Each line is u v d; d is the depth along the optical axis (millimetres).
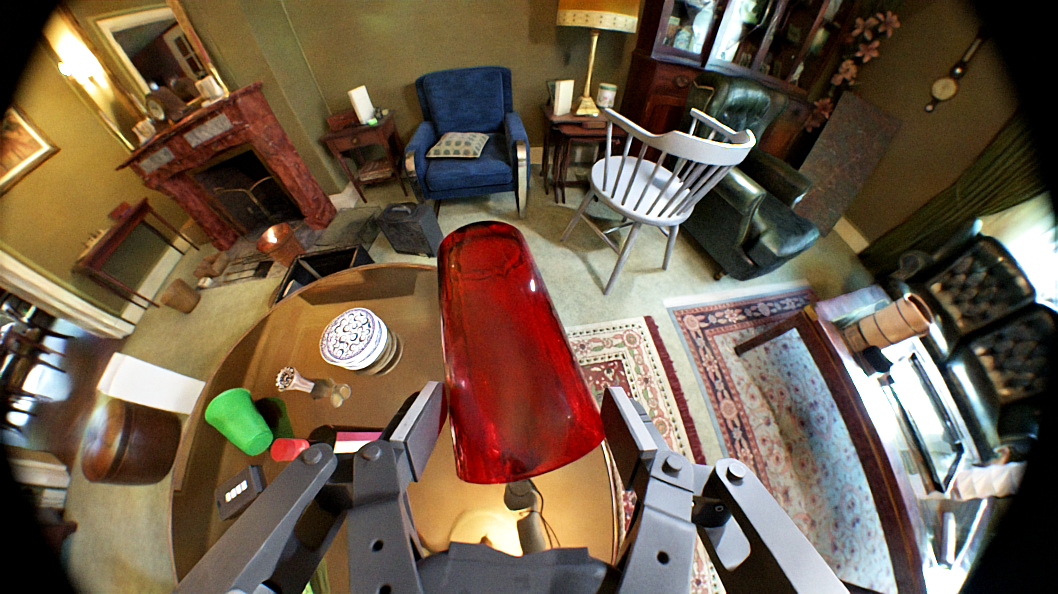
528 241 1470
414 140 1267
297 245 1368
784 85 1180
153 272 1284
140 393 509
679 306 1165
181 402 698
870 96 959
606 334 1089
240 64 759
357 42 1099
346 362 322
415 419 75
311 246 1512
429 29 1135
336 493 50
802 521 515
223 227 1511
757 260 947
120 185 908
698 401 887
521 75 1459
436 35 1173
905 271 713
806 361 922
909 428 317
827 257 1393
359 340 338
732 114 968
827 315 596
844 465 590
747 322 1088
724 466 50
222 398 247
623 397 88
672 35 1069
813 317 608
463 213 1653
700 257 1380
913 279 718
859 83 941
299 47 1008
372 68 1257
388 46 1168
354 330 348
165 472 541
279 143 1127
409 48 1207
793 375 890
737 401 860
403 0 965
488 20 1141
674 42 1143
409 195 1825
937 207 656
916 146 731
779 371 913
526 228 1542
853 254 1425
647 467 59
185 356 969
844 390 479
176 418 714
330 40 1040
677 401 890
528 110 1682
